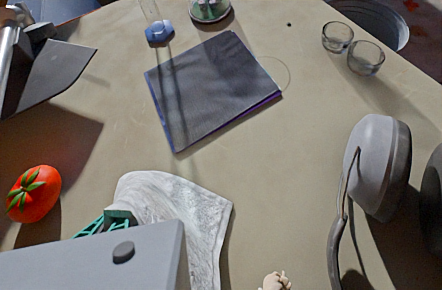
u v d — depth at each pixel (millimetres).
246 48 456
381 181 231
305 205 282
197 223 275
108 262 67
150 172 320
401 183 225
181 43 494
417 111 336
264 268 251
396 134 251
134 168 338
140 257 67
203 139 352
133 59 482
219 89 401
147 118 388
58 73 422
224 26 510
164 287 56
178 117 377
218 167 323
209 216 284
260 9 531
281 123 352
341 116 346
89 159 356
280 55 437
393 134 250
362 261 244
